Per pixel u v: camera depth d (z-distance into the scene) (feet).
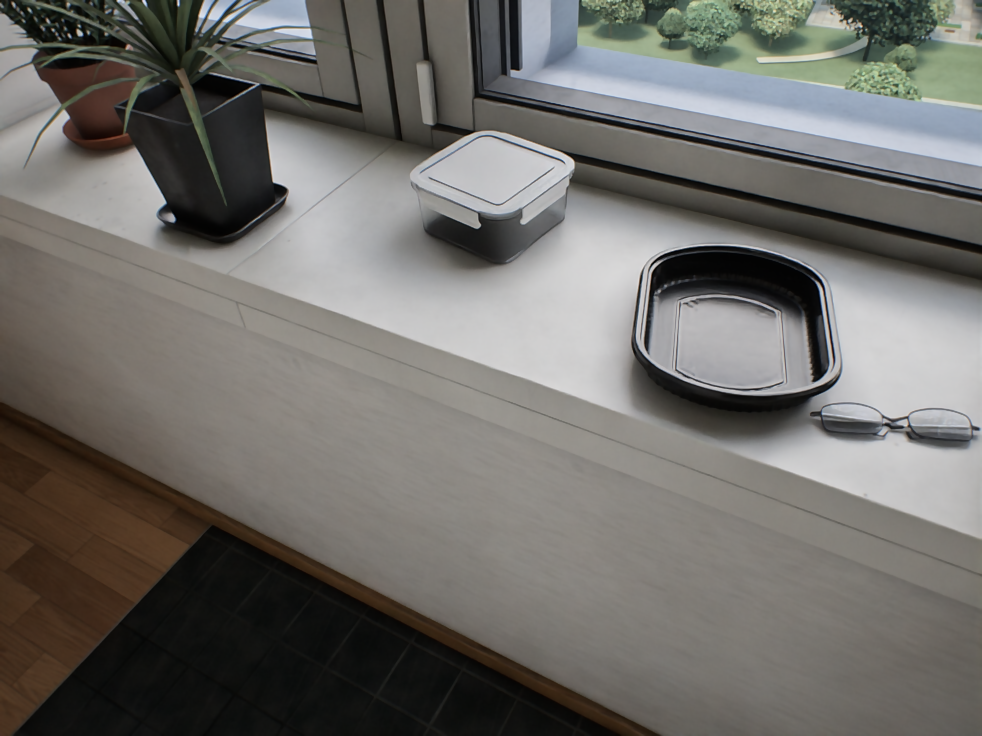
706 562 2.546
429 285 2.651
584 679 3.588
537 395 2.317
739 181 2.773
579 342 2.409
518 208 2.560
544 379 2.295
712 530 2.423
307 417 3.274
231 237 2.845
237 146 2.765
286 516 4.112
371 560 3.927
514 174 2.730
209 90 2.878
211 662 4.043
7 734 3.810
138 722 3.829
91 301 3.590
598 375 2.299
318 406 3.165
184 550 4.554
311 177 3.220
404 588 3.949
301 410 3.260
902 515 1.913
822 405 2.177
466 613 3.767
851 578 2.249
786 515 2.118
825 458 2.038
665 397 2.223
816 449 2.062
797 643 2.585
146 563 4.499
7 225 3.358
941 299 2.497
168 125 2.578
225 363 3.327
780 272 2.518
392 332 2.479
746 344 2.365
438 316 2.527
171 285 2.986
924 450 2.046
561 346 2.399
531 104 3.024
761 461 2.040
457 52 3.008
